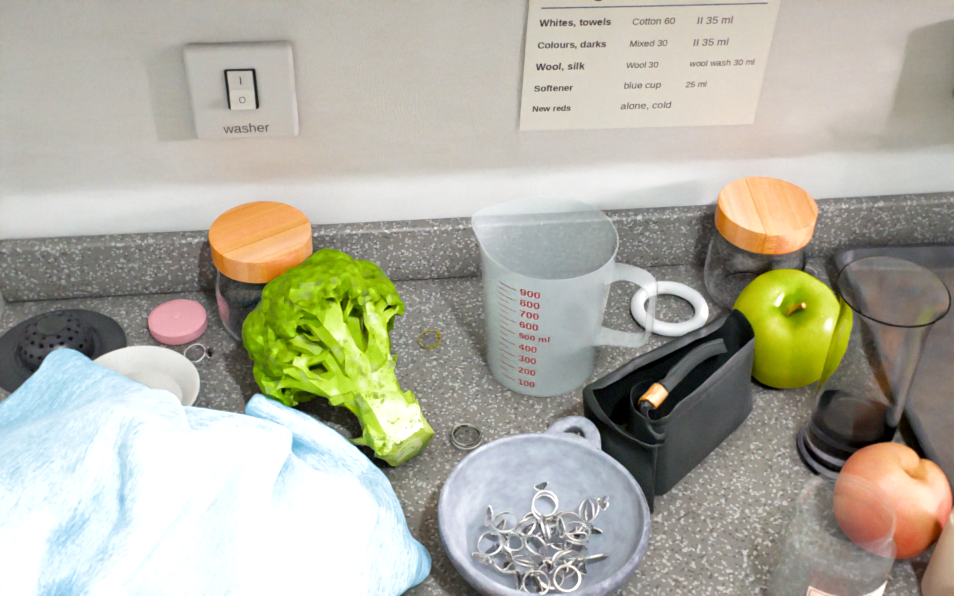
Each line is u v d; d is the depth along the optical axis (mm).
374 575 864
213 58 1003
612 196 1150
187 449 841
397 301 991
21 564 827
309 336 967
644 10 1029
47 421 907
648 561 926
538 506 938
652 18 1035
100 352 1077
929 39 1081
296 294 935
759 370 1036
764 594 906
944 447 1017
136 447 830
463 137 1091
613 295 1155
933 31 1076
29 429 904
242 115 1039
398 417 952
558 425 940
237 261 1022
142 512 827
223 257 1028
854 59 1085
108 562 829
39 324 1059
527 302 976
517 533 913
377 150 1090
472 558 891
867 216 1176
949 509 905
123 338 1095
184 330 1088
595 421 956
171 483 835
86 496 843
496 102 1072
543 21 1025
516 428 1024
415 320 1123
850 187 1175
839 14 1055
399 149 1092
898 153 1155
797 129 1125
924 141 1150
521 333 1002
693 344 1019
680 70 1070
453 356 1088
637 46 1050
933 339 1115
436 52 1035
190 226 1120
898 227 1189
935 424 1036
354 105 1058
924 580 906
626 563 841
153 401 900
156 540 838
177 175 1084
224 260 1029
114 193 1089
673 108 1094
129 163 1071
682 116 1100
